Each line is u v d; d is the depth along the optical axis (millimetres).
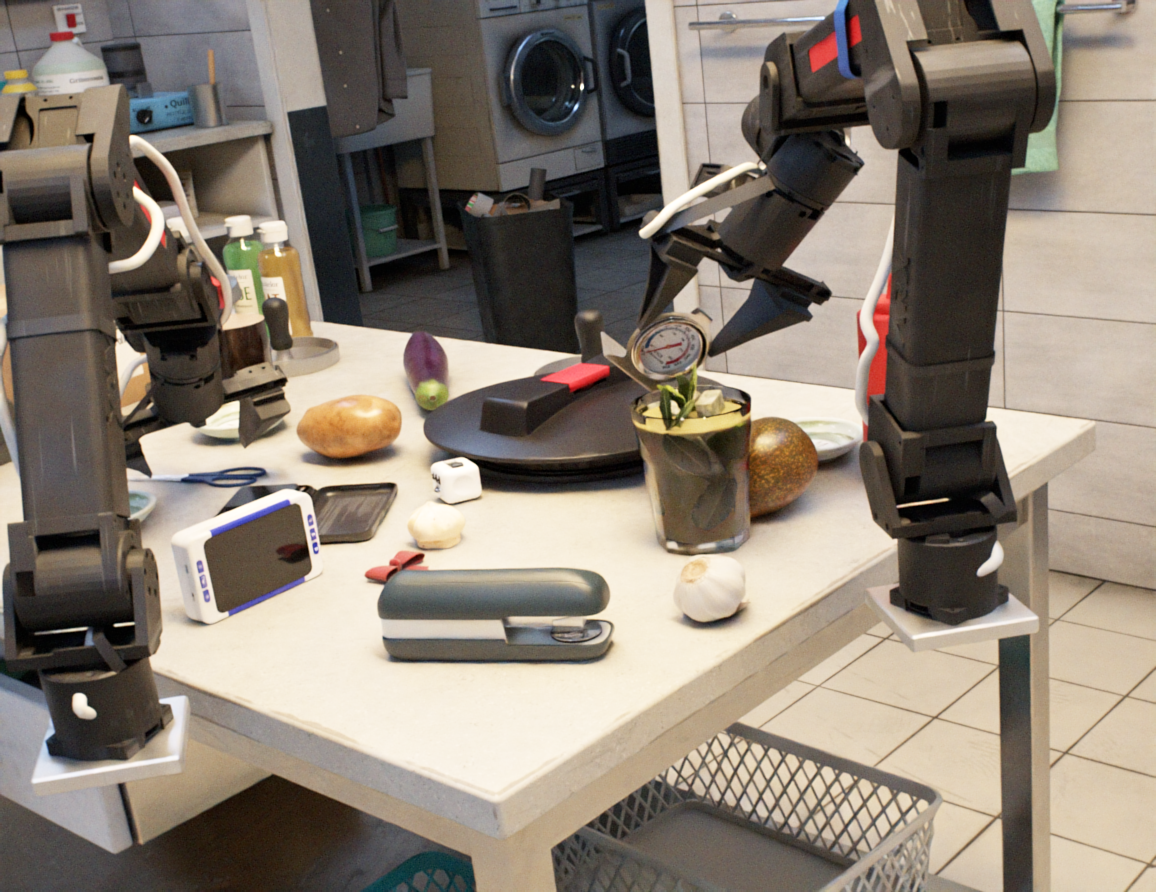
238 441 1544
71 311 923
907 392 942
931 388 936
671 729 963
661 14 2979
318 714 966
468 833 932
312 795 1887
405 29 6031
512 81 5885
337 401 1431
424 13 5939
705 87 2986
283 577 1156
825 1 2759
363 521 1288
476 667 1009
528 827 922
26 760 1269
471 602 999
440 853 1506
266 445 1523
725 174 1140
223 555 1111
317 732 947
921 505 1003
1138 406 2639
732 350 3163
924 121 837
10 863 1801
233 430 1519
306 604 1134
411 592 1009
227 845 1796
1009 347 2758
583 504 1283
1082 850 2014
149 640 900
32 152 943
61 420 913
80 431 912
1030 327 2718
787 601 1064
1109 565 2778
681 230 1148
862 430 1258
